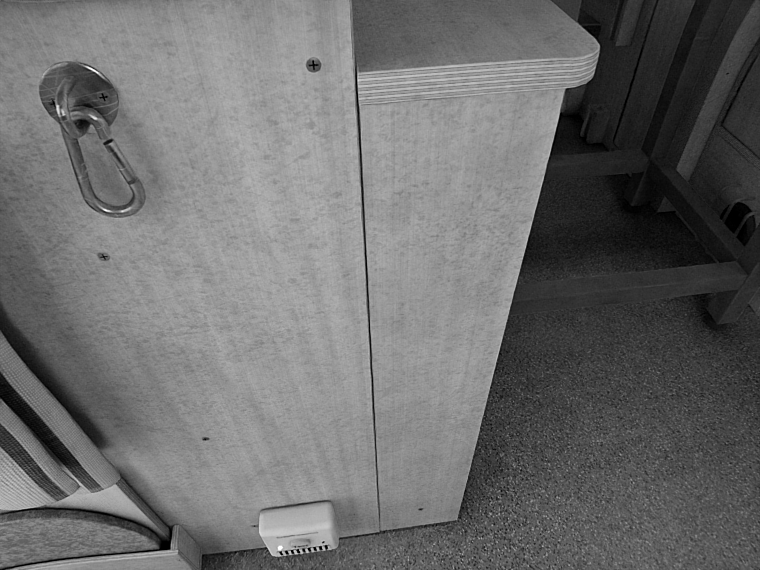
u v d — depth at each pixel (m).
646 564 0.616
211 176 0.253
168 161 0.244
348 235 0.291
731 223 0.891
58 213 0.256
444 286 0.335
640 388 0.791
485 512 0.669
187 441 0.433
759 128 0.832
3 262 0.273
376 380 0.405
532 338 0.863
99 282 0.293
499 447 0.731
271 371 0.377
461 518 0.665
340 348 0.367
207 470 0.475
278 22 0.206
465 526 0.658
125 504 0.478
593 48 0.237
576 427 0.749
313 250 0.296
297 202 0.271
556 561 0.625
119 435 0.413
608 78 1.206
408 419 0.457
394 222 0.290
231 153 0.246
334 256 0.302
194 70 0.215
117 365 0.349
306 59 0.218
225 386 0.383
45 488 0.335
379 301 0.338
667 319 0.884
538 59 0.229
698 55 0.836
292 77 0.223
